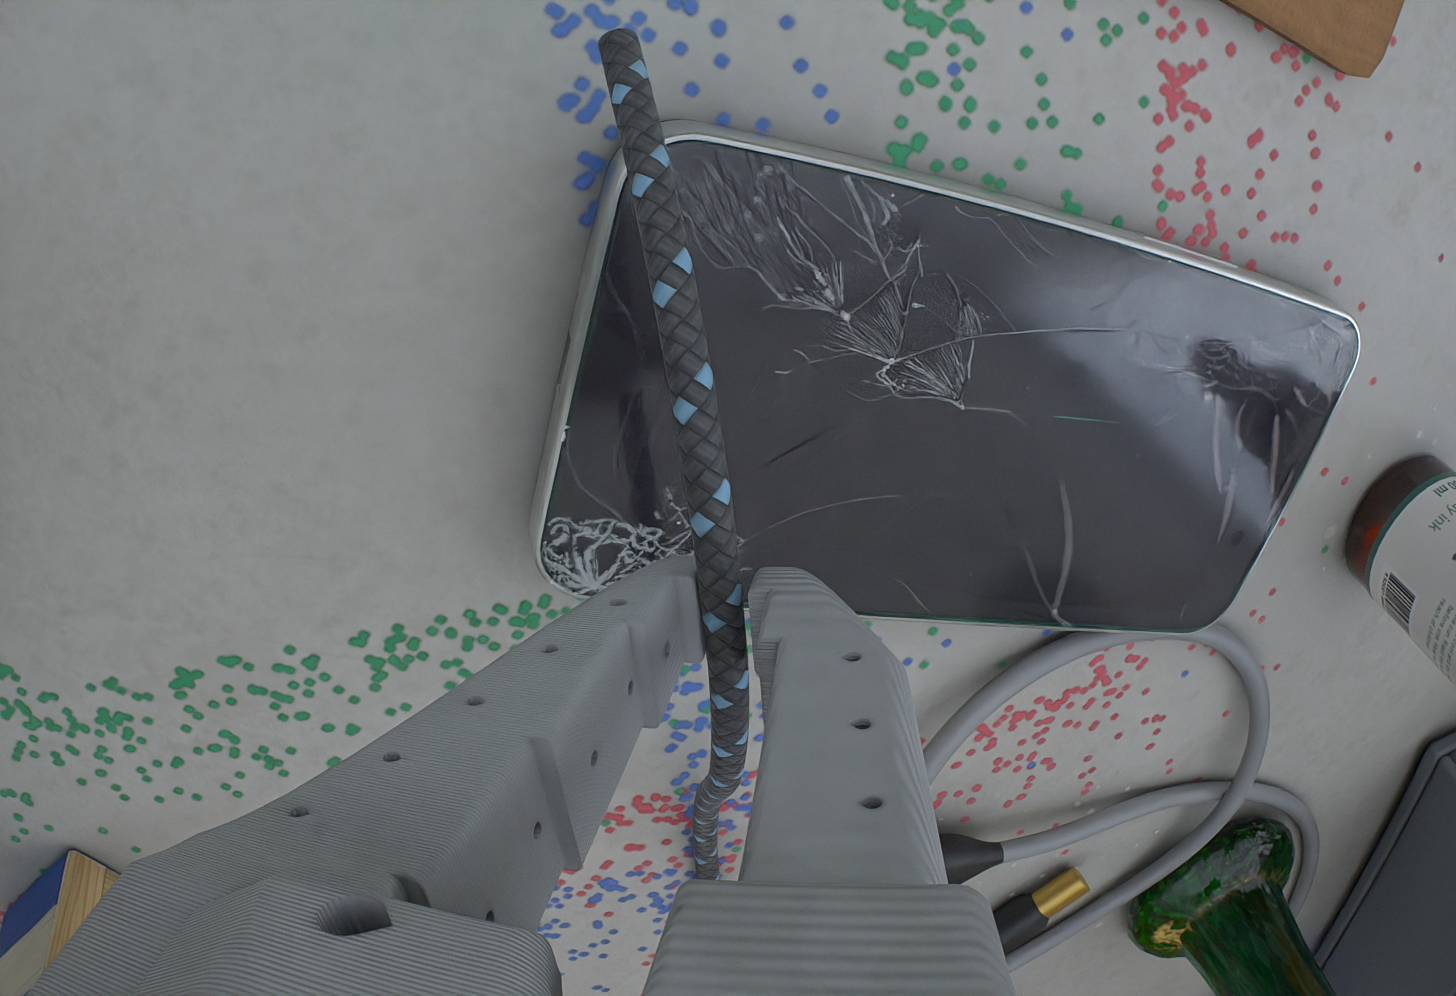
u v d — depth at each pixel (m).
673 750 0.191
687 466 0.109
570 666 0.100
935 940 0.054
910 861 0.074
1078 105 0.138
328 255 0.130
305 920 0.056
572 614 0.109
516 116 0.125
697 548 0.112
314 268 0.130
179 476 0.141
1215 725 0.227
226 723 0.167
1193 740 0.228
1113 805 0.228
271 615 0.158
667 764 0.193
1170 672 0.211
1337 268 0.163
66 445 0.135
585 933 0.218
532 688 0.098
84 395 0.131
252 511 0.147
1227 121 0.144
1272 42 0.137
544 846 0.095
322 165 0.123
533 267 0.137
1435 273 0.168
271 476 0.145
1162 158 0.145
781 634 0.103
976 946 0.053
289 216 0.126
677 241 0.106
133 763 0.168
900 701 0.092
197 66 0.112
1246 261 0.159
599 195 0.133
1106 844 0.243
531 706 0.095
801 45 0.127
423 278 0.134
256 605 0.156
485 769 0.087
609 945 0.222
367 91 0.119
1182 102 0.141
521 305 0.139
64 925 0.162
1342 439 0.186
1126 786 0.231
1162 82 0.138
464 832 0.080
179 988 0.054
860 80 0.131
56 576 0.145
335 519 0.151
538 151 0.128
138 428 0.136
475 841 0.082
